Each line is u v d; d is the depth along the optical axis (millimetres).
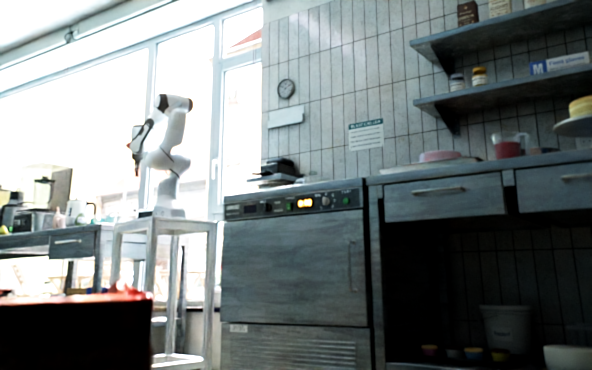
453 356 2122
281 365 2320
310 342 2255
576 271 2396
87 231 3349
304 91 3415
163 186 3066
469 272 2640
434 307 2631
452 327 2609
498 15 2605
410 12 3098
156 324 3508
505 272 2551
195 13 4473
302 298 2307
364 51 3221
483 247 2626
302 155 3327
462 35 2638
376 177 2220
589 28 2556
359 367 2123
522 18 2483
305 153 3318
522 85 2423
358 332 2152
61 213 4023
